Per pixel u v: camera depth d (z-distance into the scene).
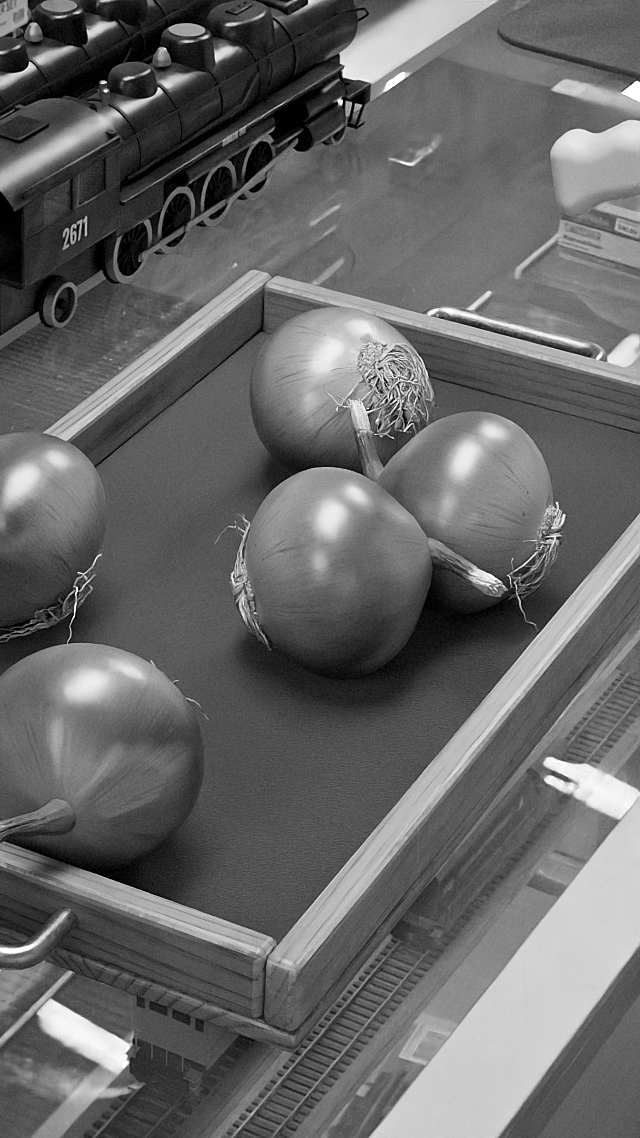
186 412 1.185
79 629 1.039
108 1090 1.162
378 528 0.984
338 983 0.880
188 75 1.317
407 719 0.999
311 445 1.096
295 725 0.993
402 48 1.635
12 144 1.211
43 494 0.992
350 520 0.980
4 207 1.279
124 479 1.135
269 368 1.103
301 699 1.007
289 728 0.991
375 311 1.222
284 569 0.981
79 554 1.003
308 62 1.401
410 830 0.905
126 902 0.866
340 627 0.980
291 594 0.981
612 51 1.581
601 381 1.184
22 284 1.212
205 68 1.325
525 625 1.055
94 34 1.359
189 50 1.318
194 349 1.197
